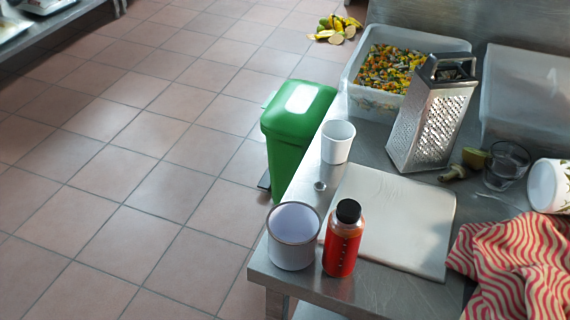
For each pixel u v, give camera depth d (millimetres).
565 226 792
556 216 809
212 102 2410
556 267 728
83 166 2014
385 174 871
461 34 1142
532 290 644
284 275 706
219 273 1619
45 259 1643
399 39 1212
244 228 1775
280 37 2986
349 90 1002
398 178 865
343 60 2782
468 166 901
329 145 866
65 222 1774
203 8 3293
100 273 1606
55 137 2159
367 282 701
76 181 1943
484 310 665
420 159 868
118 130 2211
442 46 1180
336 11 3316
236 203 1873
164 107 2364
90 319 1475
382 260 727
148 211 1828
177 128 2235
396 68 1077
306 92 1622
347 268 680
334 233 630
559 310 641
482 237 743
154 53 2784
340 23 2990
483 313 661
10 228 1745
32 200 1855
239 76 2611
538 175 815
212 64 2704
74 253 1666
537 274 663
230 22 3133
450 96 779
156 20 3125
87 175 1972
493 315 650
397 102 985
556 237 750
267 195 1912
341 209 616
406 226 782
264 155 2102
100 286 1567
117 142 2144
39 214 1801
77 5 2811
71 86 2488
